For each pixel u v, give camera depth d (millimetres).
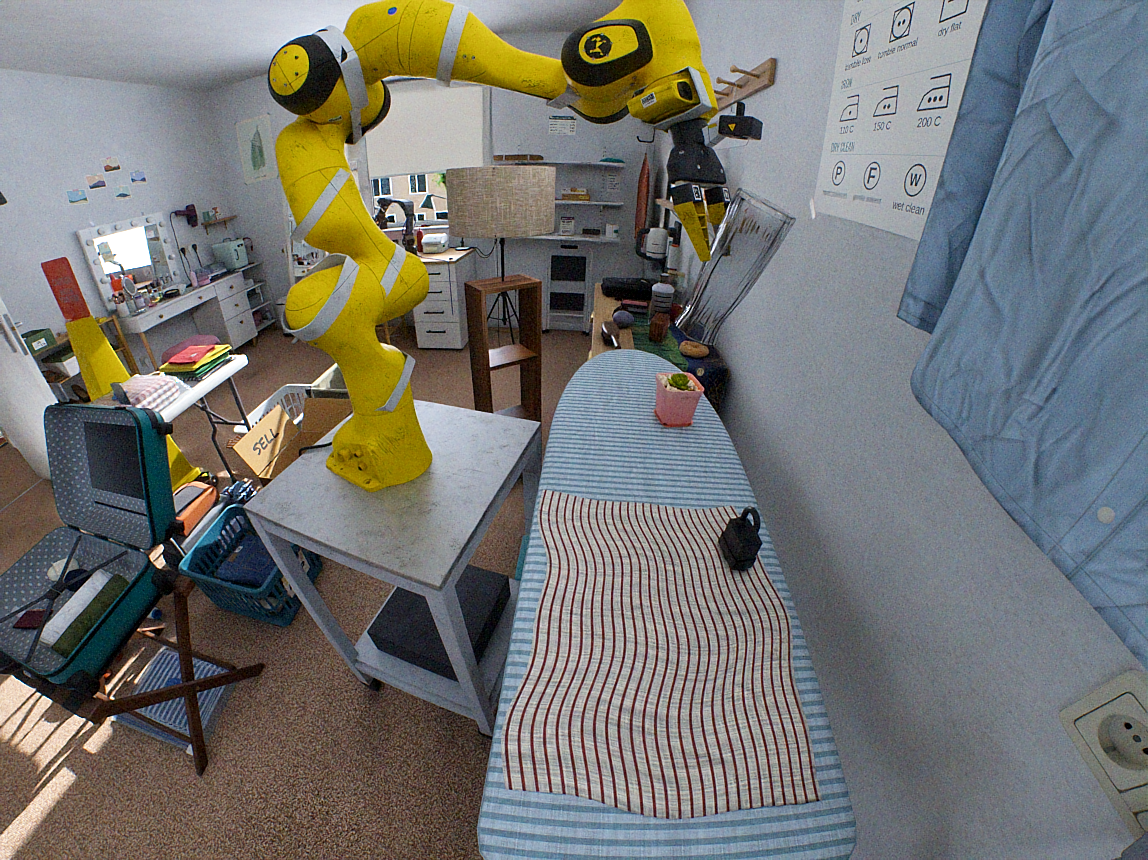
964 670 310
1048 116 159
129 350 2162
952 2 274
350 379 624
